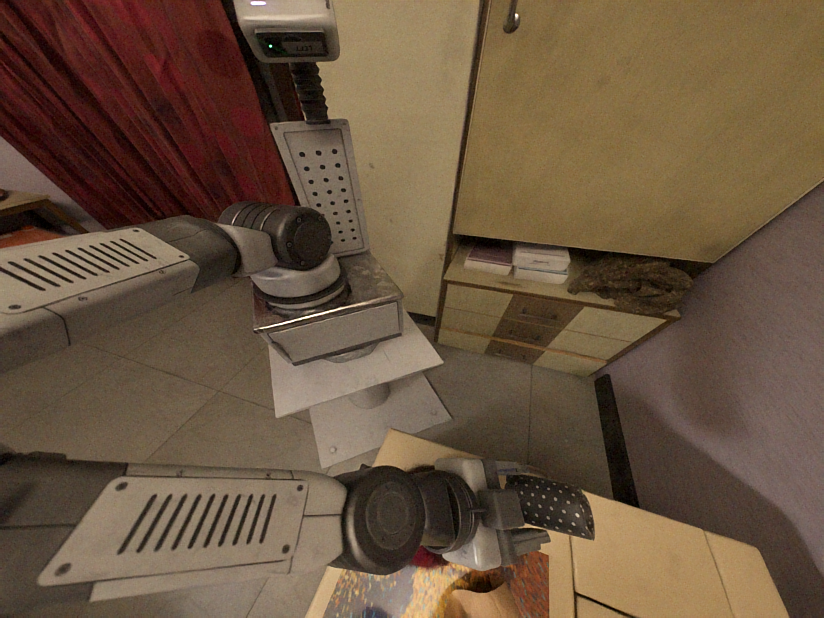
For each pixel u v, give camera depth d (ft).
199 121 2.974
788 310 1.685
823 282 1.558
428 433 3.105
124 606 2.116
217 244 0.889
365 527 0.581
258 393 3.577
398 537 0.598
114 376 3.858
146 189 4.127
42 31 2.718
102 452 3.038
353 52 1.867
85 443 3.122
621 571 1.113
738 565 1.117
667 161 1.818
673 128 1.678
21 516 0.375
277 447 3.029
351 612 1.040
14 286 0.525
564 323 2.926
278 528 0.514
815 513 1.306
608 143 1.837
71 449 3.073
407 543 0.604
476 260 2.988
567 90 1.688
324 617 1.032
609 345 2.990
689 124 1.642
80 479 0.427
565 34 1.506
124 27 2.330
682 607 1.033
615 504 1.289
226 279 5.784
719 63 1.423
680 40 1.402
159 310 5.013
